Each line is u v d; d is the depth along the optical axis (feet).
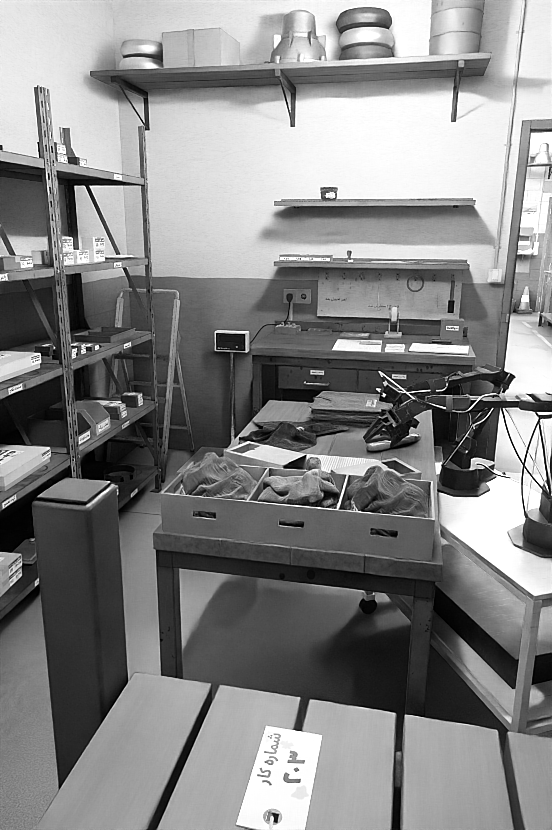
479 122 11.913
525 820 1.449
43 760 6.274
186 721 1.721
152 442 12.997
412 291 12.688
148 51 11.668
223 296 13.807
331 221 12.925
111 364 13.345
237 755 1.613
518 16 11.362
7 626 8.348
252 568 5.043
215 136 12.966
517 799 1.516
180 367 13.593
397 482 5.136
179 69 11.371
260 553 4.948
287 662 7.677
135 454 14.681
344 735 1.678
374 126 12.300
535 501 7.261
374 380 11.425
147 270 11.566
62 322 8.730
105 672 1.760
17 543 9.474
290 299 13.268
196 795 1.501
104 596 1.721
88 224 12.318
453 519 6.789
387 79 11.759
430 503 5.118
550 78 11.502
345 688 7.255
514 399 5.952
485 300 12.707
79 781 1.538
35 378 8.206
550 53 11.406
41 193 10.746
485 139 11.965
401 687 7.281
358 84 12.169
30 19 10.199
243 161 12.979
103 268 9.793
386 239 12.794
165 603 5.305
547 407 5.803
